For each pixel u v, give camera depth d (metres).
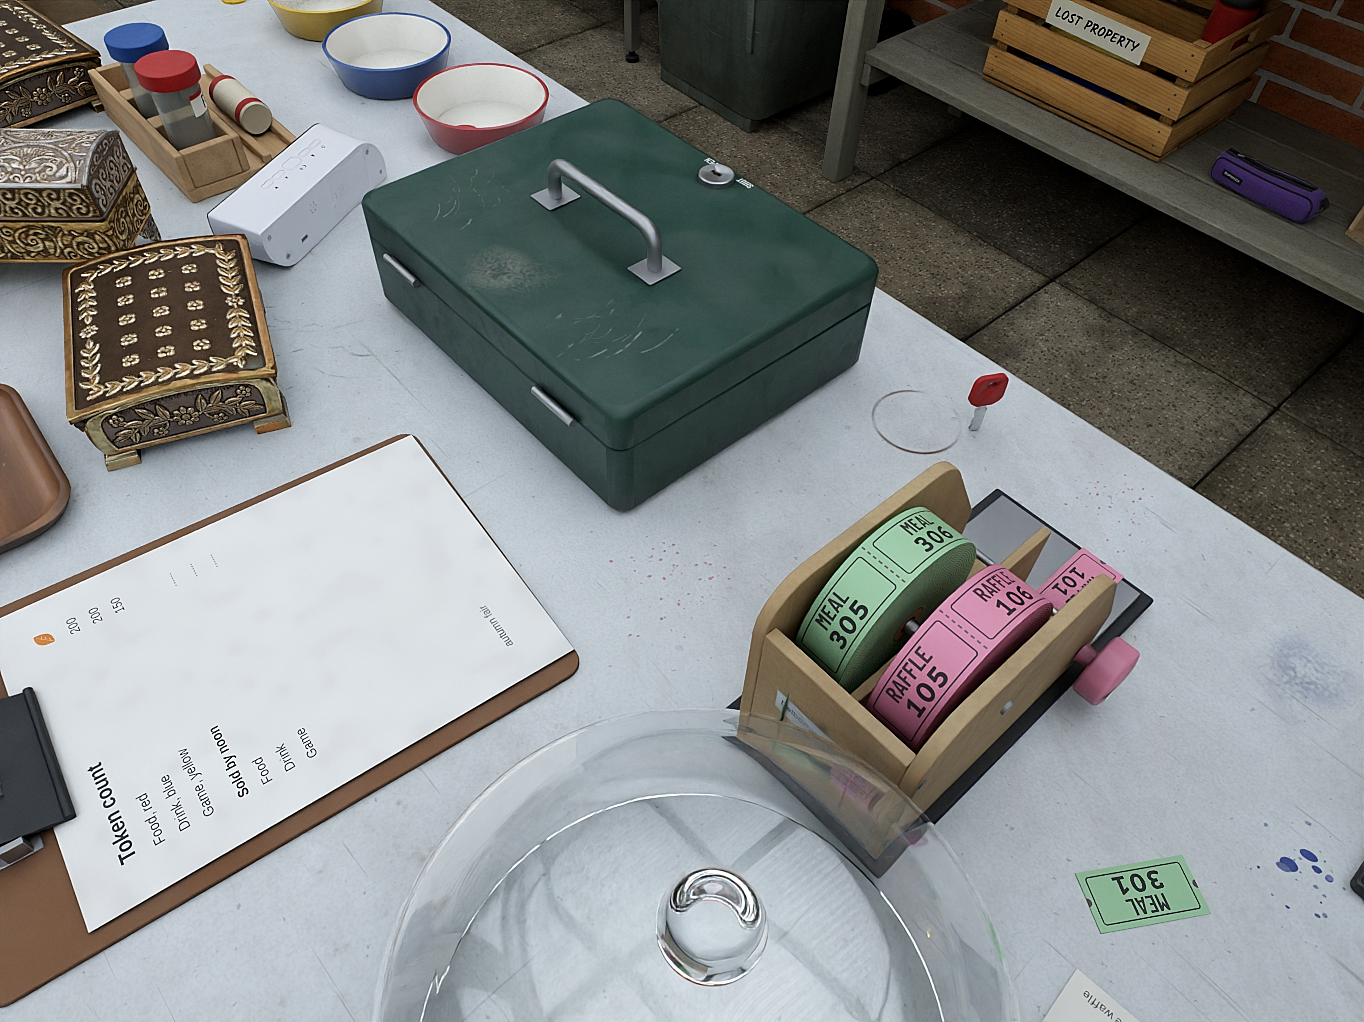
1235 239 1.642
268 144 0.885
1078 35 1.757
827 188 2.228
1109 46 1.726
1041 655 0.442
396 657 0.557
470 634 0.568
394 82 0.945
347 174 0.823
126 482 0.640
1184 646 0.587
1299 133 1.865
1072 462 0.682
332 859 0.488
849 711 0.440
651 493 0.636
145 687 0.539
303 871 0.484
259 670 0.548
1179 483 0.673
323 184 0.797
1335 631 0.598
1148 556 0.631
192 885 0.474
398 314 0.758
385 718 0.532
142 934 0.463
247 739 0.522
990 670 0.457
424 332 0.731
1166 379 1.850
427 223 0.676
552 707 0.547
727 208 0.700
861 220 2.151
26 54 0.883
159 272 0.689
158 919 0.467
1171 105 1.697
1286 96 1.935
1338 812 0.523
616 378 0.582
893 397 0.718
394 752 0.520
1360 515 1.647
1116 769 0.535
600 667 0.564
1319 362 1.898
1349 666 0.582
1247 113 1.908
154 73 0.778
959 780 0.517
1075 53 1.779
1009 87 1.919
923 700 0.434
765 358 0.631
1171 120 1.719
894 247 2.091
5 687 0.538
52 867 0.477
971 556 0.497
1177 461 1.713
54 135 0.712
